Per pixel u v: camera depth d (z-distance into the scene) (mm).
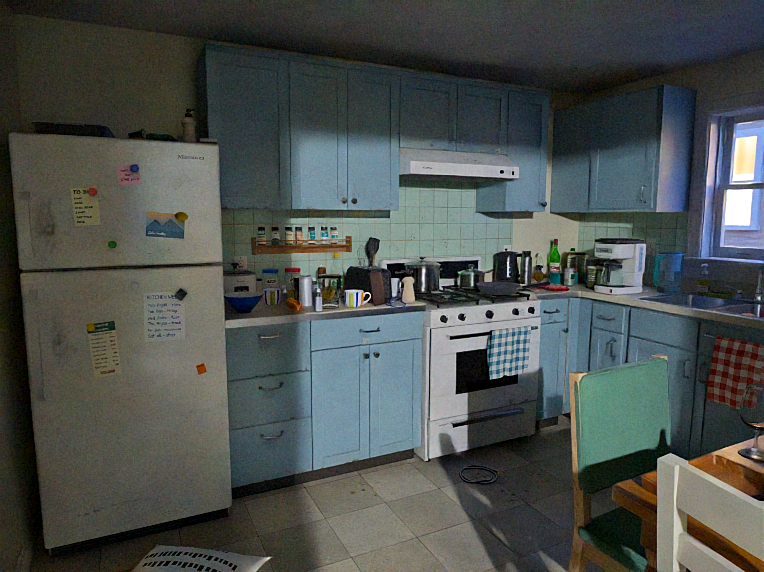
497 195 3364
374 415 2723
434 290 3101
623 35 2624
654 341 2854
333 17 2411
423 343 2808
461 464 2891
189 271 2087
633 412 1585
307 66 2642
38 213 1838
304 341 2504
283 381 2480
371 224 3251
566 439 3217
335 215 3139
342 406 2643
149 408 2079
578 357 3351
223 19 2435
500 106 3202
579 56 2979
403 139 2929
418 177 3347
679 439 2728
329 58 3014
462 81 3057
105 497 2043
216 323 2158
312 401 2559
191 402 2150
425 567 2036
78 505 2003
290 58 2601
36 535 2181
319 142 2724
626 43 2746
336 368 2604
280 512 2413
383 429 2767
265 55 2546
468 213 3563
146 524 2125
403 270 3086
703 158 3120
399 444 2813
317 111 2700
